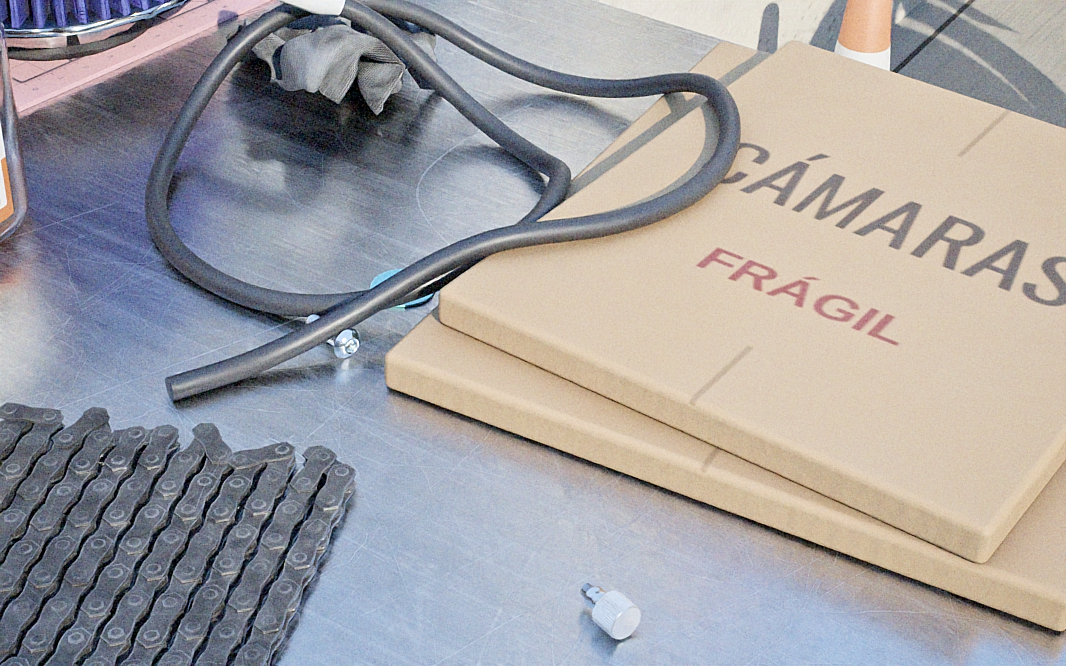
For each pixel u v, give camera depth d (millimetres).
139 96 739
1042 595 505
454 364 577
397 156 709
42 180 683
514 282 591
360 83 724
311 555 513
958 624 511
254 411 576
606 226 610
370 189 688
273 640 488
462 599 511
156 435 554
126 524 522
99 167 693
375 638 497
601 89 744
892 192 647
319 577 516
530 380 572
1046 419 543
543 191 692
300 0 695
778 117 689
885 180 654
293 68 710
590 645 499
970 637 507
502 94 753
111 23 724
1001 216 637
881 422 539
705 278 597
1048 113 2538
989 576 510
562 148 719
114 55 762
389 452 562
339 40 702
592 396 566
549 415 560
